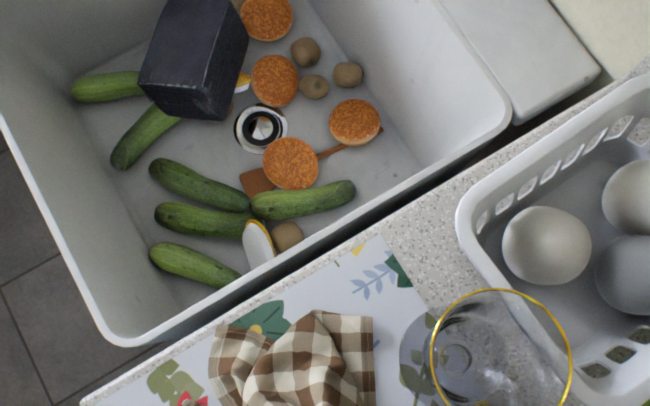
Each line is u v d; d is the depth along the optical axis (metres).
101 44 0.932
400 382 0.506
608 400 0.417
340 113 0.913
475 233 0.488
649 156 0.558
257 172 0.920
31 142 0.658
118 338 0.559
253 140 0.940
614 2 0.576
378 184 0.921
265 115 0.951
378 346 0.513
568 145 0.480
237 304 0.713
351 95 0.960
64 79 0.948
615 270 0.475
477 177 0.553
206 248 0.896
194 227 0.863
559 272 0.471
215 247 0.896
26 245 1.467
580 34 0.644
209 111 0.849
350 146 0.938
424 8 0.672
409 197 0.695
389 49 0.811
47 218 0.589
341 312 0.521
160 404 0.501
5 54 0.757
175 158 0.933
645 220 0.482
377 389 0.504
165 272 0.886
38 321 1.420
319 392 0.467
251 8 0.947
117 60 0.976
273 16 0.953
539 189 0.532
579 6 0.623
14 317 1.422
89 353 1.400
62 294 1.436
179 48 0.817
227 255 0.893
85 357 1.398
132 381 0.507
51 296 1.435
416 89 0.798
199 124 0.948
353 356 0.509
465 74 0.665
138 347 1.403
